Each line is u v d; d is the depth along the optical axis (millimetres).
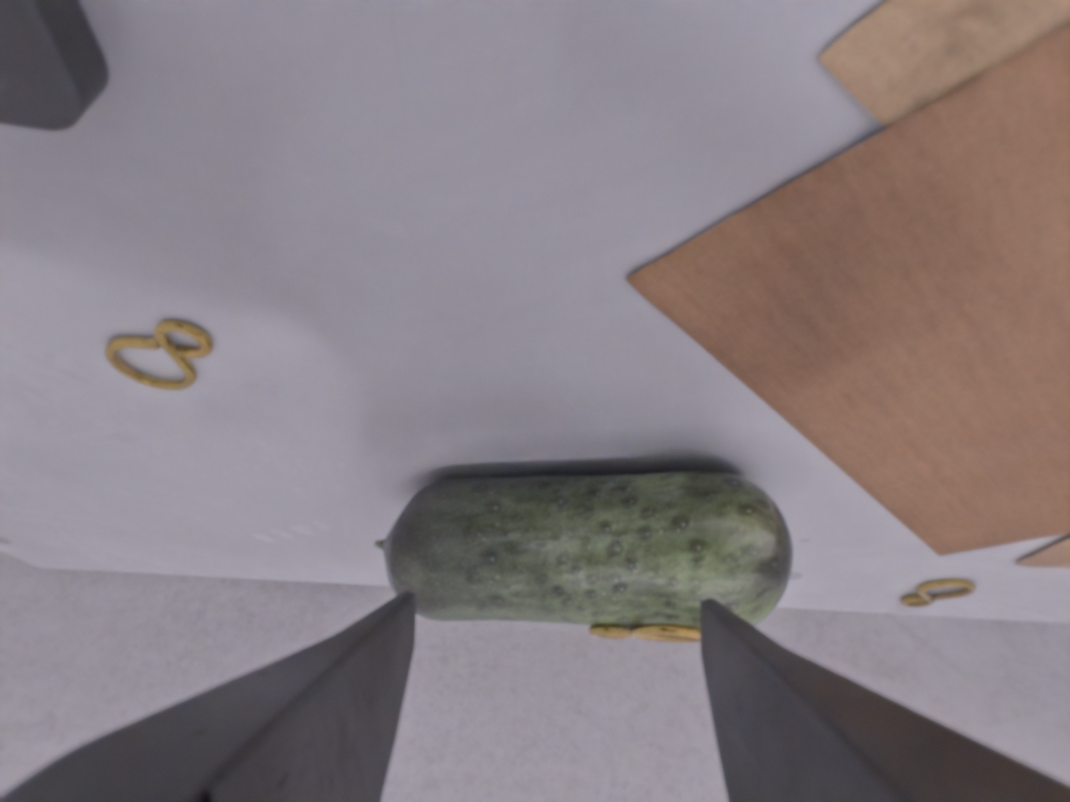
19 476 264
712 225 128
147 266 150
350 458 229
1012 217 119
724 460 211
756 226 126
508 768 418
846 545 266
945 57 96
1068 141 105
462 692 446
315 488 254
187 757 64
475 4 96
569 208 127
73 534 324
